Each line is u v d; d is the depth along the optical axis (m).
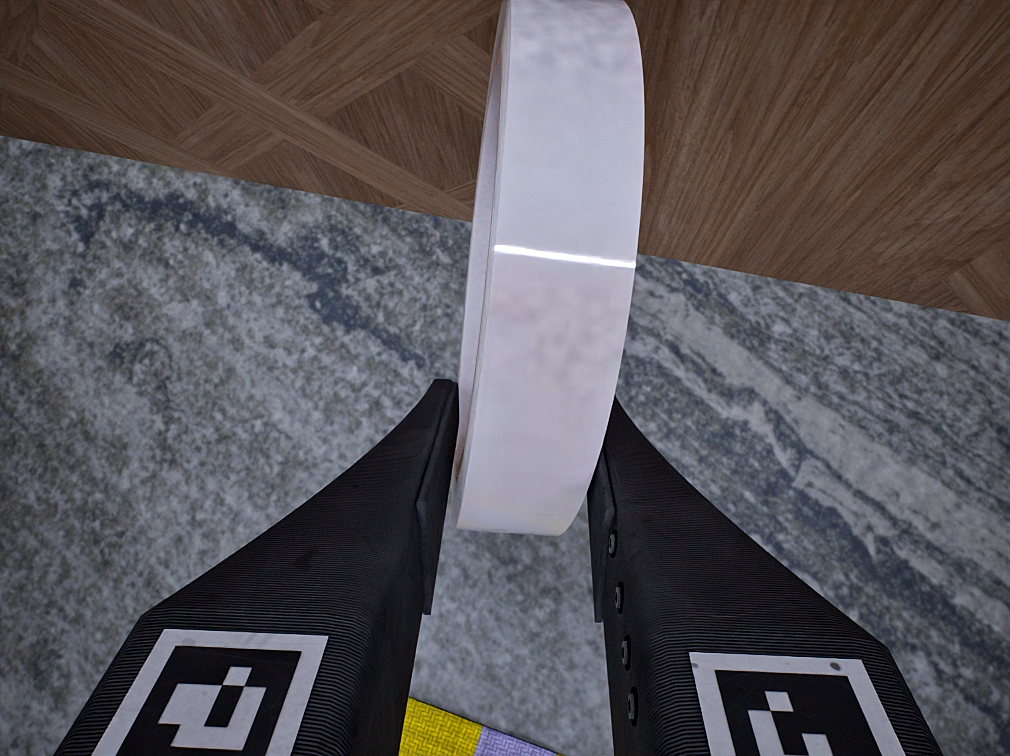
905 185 0.262
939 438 0.345
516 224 0.093
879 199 0.274
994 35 0.187
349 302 0.375
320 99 0.292
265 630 0.070
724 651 0.068
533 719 0.328
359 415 0.362
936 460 0.343
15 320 0.382
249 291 0.379
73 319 0.381
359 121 0.303
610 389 0.099
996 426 0.345
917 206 0.273
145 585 0.350
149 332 0.377
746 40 0.208
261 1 0.239
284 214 0.387
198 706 0.062
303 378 0.368
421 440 0.109
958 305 0.350
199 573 0.349
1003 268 0.305
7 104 0.363
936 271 0.321
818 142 0.248
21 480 0.364
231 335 0.374
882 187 0.266
